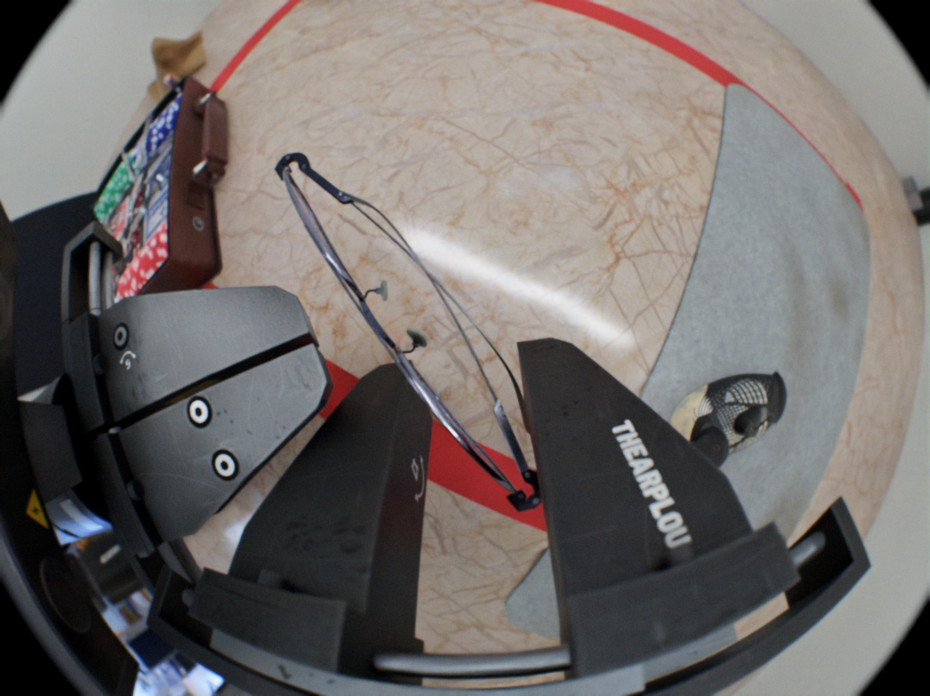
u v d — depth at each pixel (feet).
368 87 0.582
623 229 0.536
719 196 0.498
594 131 0.536
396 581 0.178
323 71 0.596
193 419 0.211
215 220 0.618
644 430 0.200
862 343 0.438
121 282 0.505
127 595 0.454
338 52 0.592
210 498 0.205
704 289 0.508
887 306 0.415
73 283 0.169
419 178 0.572
